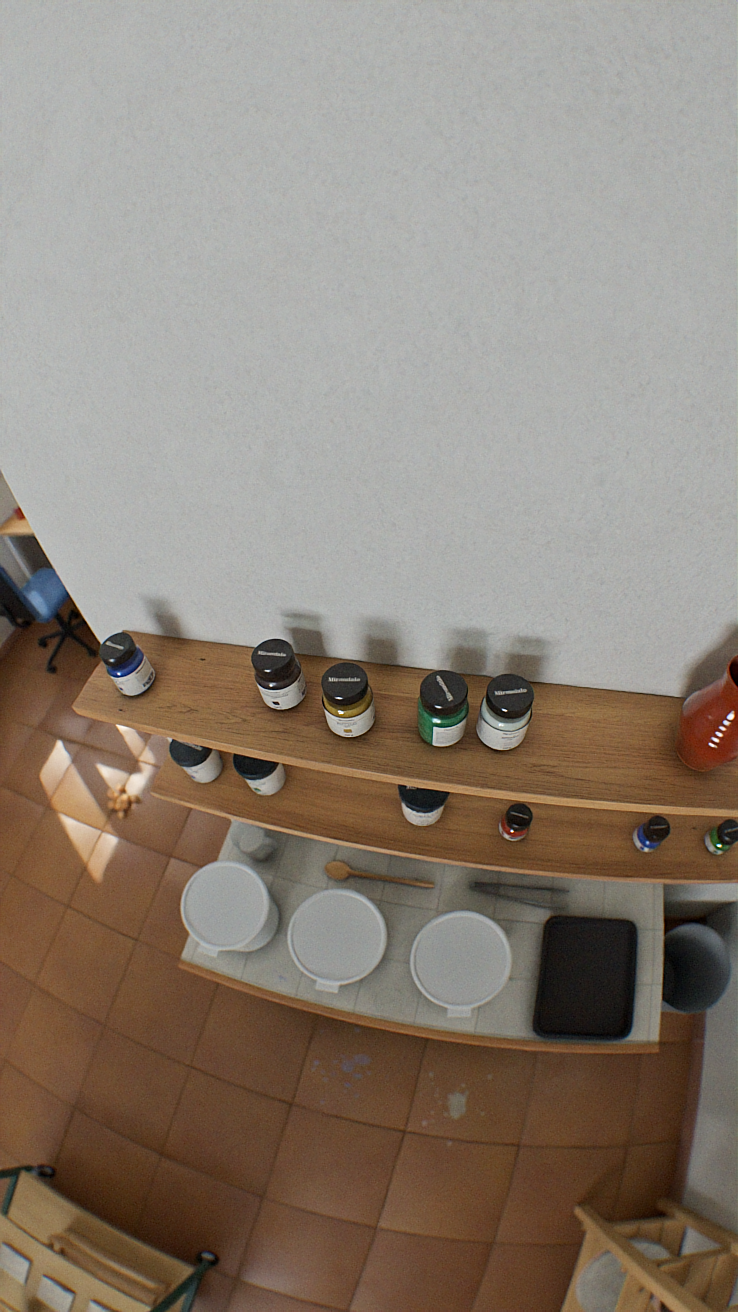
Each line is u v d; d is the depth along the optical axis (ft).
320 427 1.436
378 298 1.098
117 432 1.598
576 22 0.427
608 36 0.432
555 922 3.429
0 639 9.269
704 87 0.443
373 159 0.816
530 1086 3.747
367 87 0.670
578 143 0.669
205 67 0.644
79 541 2.109
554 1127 3.337
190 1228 2.647
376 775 1.860
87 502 1.903
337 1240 2.612
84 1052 4.192
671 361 0.995
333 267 1.055
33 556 9.972
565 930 3.392
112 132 0.783
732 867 2.123
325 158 0.830
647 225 0.764
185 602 2.253
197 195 0.936
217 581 2.087
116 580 2.261
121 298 1.198
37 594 8.284
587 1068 3.757
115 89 0.678
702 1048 3.381
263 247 1.038
